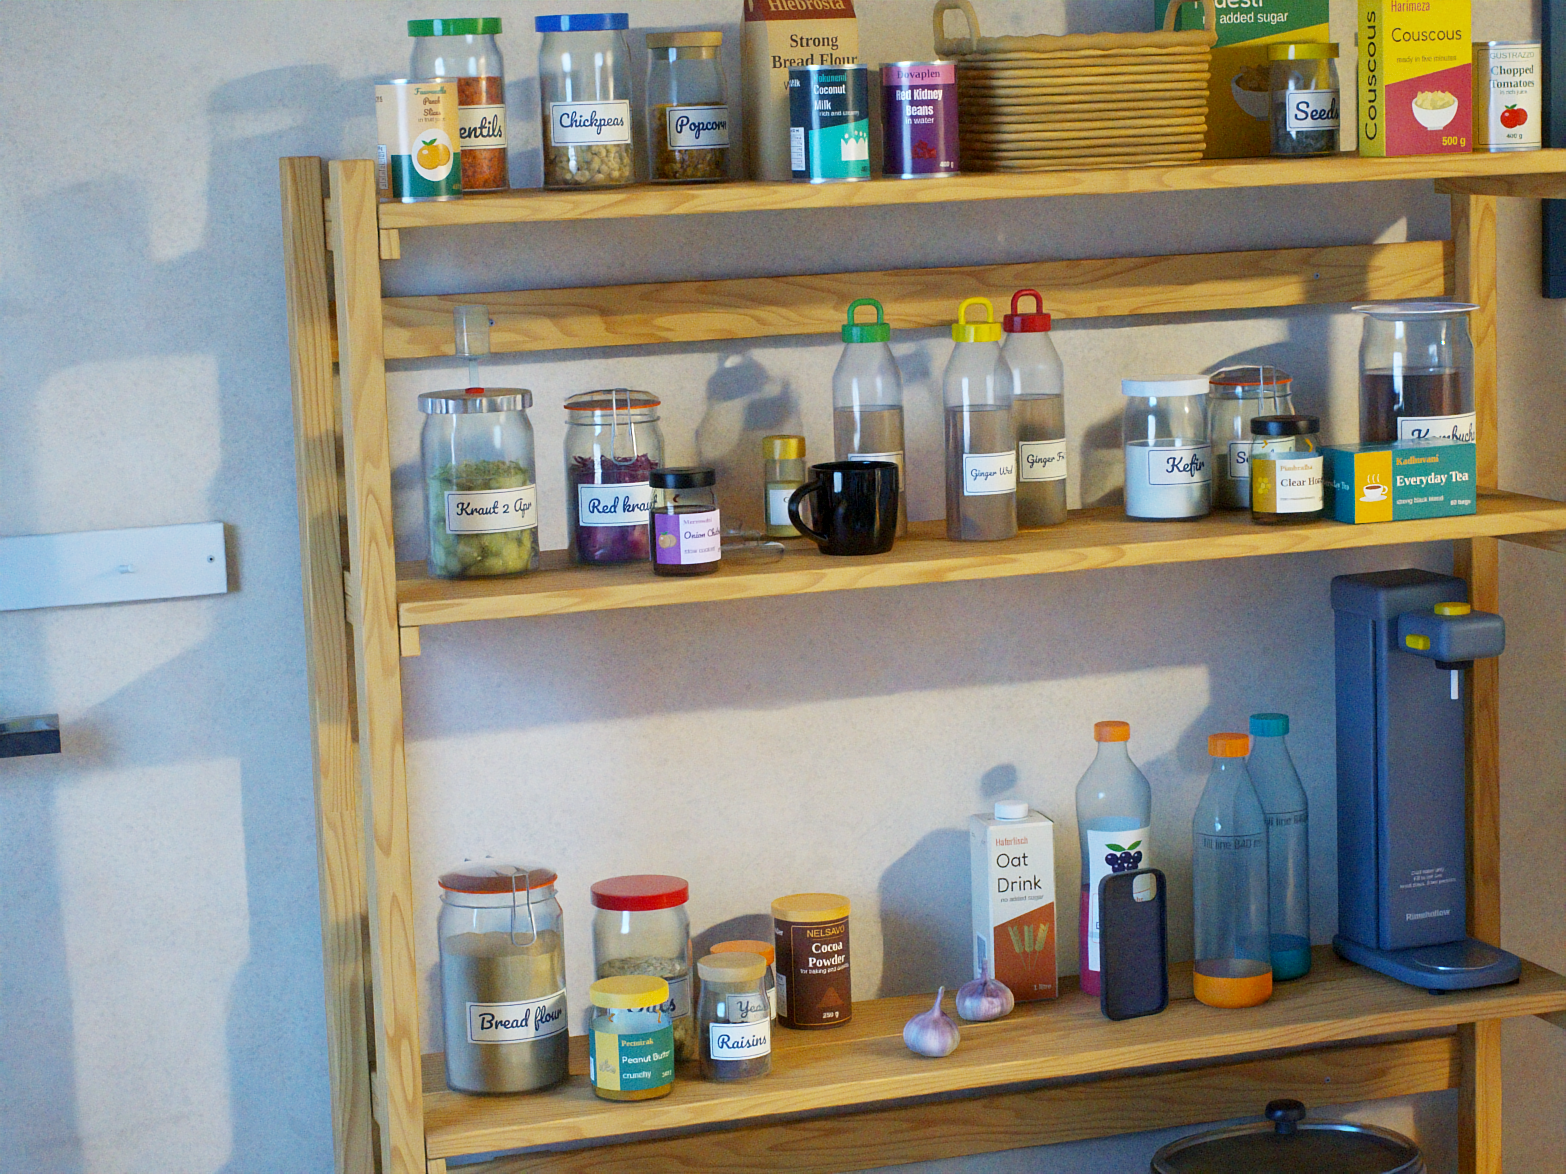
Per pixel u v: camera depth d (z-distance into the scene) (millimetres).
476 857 3634
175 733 3519
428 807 3611
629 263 3607
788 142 3488
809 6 3494
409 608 3256
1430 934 3799
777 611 3705
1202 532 3545
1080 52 3447
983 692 3791
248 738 3543
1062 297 3720
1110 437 3801
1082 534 3561
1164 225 3790
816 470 3458
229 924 3561
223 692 3529
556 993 3457
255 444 3508
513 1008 3429
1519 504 3674
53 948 3507
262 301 3492
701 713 3692
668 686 3677
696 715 3691
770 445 3584
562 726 3646
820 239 3668
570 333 3555
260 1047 3587
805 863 3751
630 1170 3688
